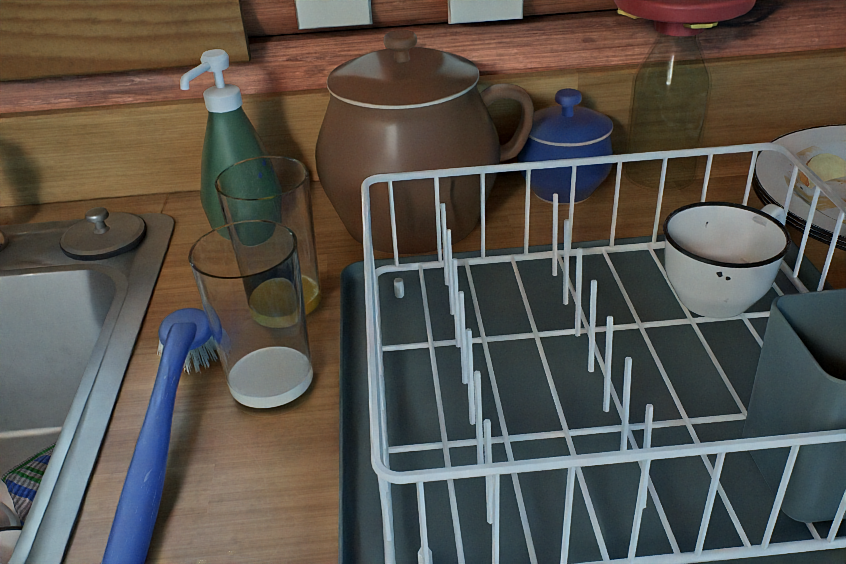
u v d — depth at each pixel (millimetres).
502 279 704
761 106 867
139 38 776
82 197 863
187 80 680
